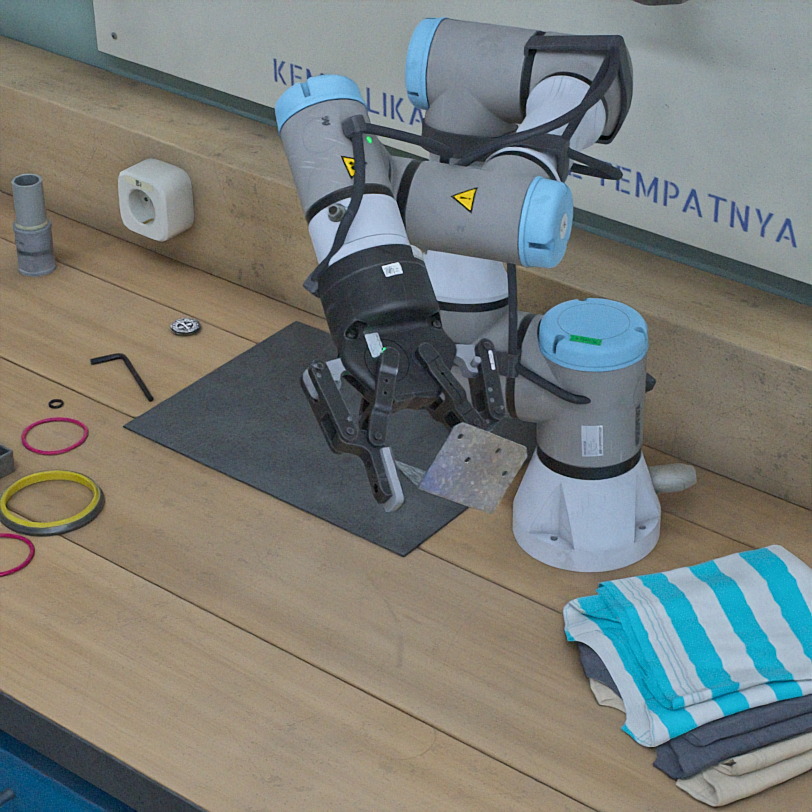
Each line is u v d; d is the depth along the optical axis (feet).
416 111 6.647
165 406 6.493
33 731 5.311
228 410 6.469
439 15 6.415
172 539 5.903
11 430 6.402
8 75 7.591
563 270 6.267
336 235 4.506
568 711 5.249
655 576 5.639
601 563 5.730
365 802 4.977
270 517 5.989
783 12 5.633
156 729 5.212
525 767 5.075
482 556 5.814
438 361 4.494
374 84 6.716
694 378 6.038
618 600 5.506
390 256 4.487
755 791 4.966
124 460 6.252
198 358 6.756
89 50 7.650
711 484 6.102
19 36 7.875
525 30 5.385
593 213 6.449
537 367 5.554
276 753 5.130
